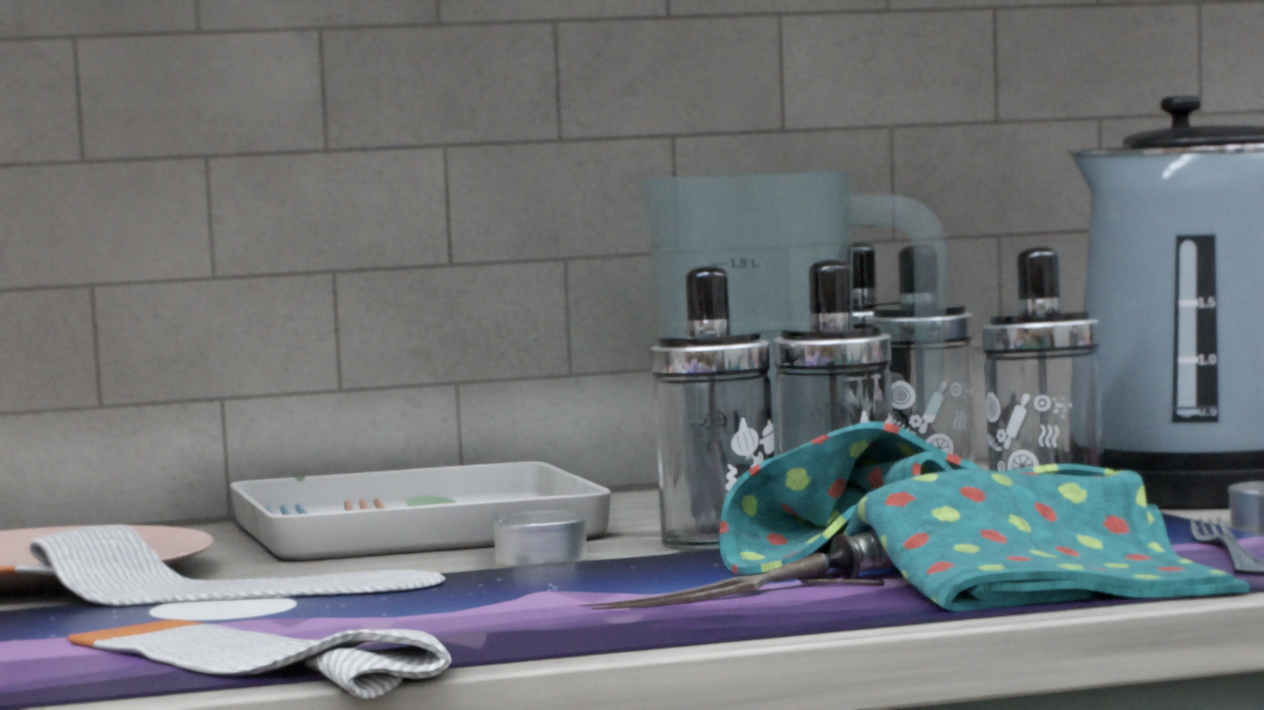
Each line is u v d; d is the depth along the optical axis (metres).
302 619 1.497
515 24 1.913
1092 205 1.830
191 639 1.426
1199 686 1.482
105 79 1.842
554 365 1.960
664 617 1.459
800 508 1.618
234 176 1.876
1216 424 1.780
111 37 1.838
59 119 1.838
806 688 1.385
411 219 1.915
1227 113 2.074
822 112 1.985
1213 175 1.768
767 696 1.380
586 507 1.746
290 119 1.880
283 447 1.915
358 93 1.890
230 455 1.906
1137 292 1.793
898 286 2.023
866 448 1.648
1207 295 1.773
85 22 1.832
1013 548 1.499
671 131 1.956
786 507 1.630
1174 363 1.782
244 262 1.887
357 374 1.921
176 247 1.873
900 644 1.396
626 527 1.805
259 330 1.897
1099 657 1.428
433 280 1.926
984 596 1.443
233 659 1.367
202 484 1.903
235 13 1.859
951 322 1.842
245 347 1.897
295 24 1.871
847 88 1.988
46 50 1.828
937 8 1.997
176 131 1.860
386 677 1.324
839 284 1.699
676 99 1.954
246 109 1.871
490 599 1.536
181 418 1.892
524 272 1.943
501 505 1.733
